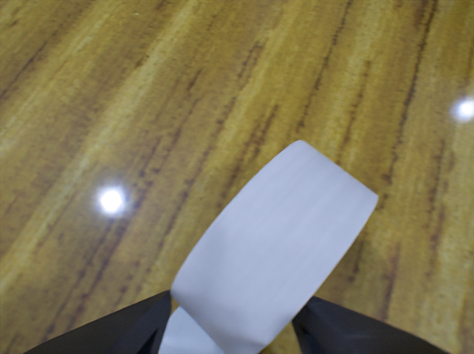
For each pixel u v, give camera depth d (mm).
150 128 234
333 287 189
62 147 228
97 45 267
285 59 258
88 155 226
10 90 249
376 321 92
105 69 256
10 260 197
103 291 190
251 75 252
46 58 261
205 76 252
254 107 240
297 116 237
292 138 229
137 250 199
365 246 198
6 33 273
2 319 184
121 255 198
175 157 224
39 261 197
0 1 288
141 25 275
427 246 198
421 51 260
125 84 250
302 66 255
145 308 109
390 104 240
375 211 207
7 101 245
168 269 194
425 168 219
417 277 191
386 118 235
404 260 195
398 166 220
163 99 244
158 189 215
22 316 185
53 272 194
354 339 81
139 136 231
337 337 86
